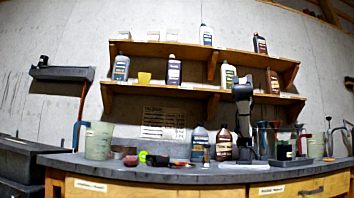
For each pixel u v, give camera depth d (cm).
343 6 204.7
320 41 148.2
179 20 138.4
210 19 141.0
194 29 137.0
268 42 139.9
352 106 132.1
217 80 127.1
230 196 53.5
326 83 135.2
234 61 125.0
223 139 100.8
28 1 139.3
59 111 114.1
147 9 139.7
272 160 69.2
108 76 122.8
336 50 148.3
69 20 133.7
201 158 93.5
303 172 55.0
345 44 153.5
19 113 110.9
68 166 51.2
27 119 110.4
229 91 103.4
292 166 62.4
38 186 57.3
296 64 115.0
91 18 134.9
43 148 68.4
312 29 151.4
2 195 46.2
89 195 50.8
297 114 113.5
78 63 124.0
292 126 122.1
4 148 52.0
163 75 125.4
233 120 120.5
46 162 50.7
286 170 55.1
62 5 138.0
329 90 133.6
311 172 55.1
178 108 119.7
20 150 52.7
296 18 152.5
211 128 118.2
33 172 57.1
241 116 73.7
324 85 134.4
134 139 112.7
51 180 52.0
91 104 117.0
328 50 146.5
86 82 120.1
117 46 114.0
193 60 129.8
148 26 135.2
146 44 110.8
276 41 141.1
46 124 110.9
